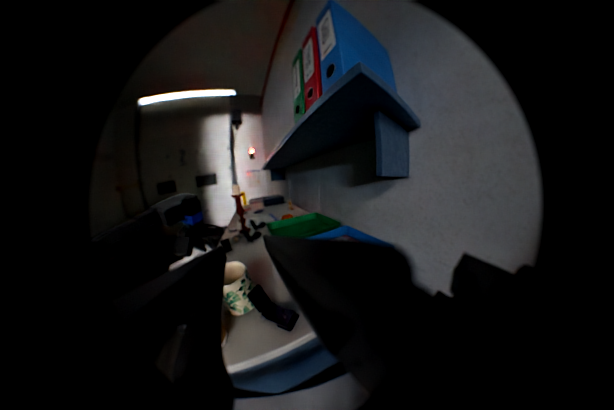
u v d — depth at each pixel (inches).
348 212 24.91
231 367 3.51
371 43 6.84
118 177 43.99
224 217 118.21
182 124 75.96
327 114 9.62
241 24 27.45
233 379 4.01
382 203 17.46
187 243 7.87
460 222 8.31
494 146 4.35
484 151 5.26
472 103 4.71
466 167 7.11
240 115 98.42
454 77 4.91
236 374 4.12
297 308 8.64
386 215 17.12
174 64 32.02
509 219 3.99
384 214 17.42
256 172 127.39
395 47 7.83
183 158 83.45
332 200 29.23
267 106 86.68
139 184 59.24
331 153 26.16
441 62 5.07
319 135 15.53
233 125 105.81
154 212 5.20
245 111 107.96
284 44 36.65
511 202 3.79
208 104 84.60
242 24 27.66
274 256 2.25
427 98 8.20
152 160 64.42
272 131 76.95
